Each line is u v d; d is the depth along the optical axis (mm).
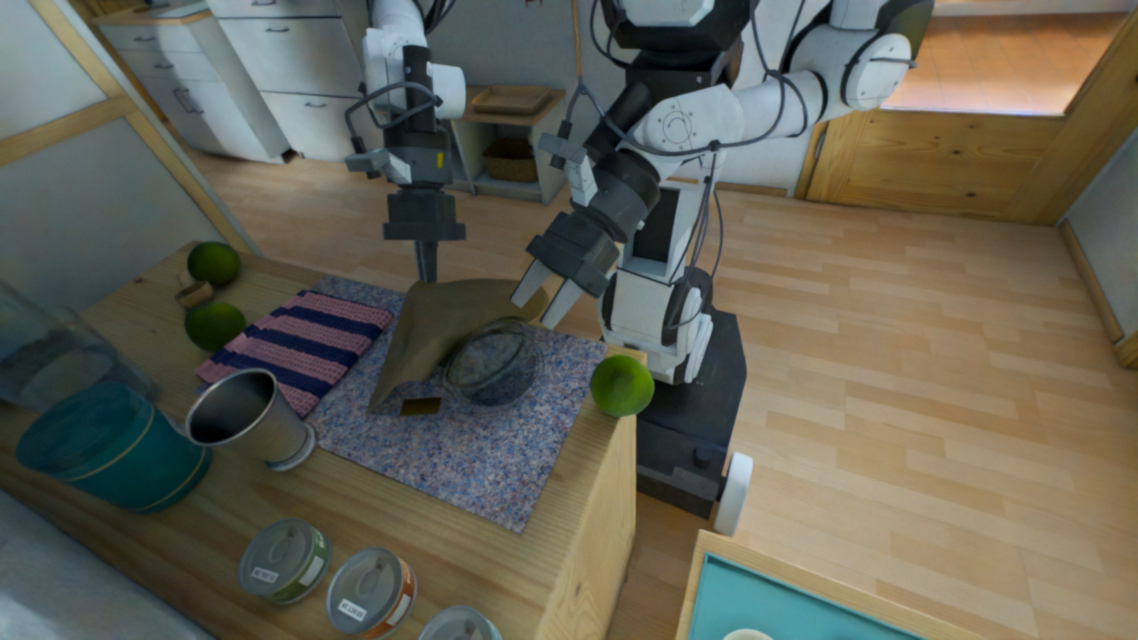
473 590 415
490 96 2202
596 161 541
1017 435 1257
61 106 772
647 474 1105
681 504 1130
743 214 2090
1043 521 1108
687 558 1132
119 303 780
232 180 2931
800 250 1877
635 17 583
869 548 1106
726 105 497
